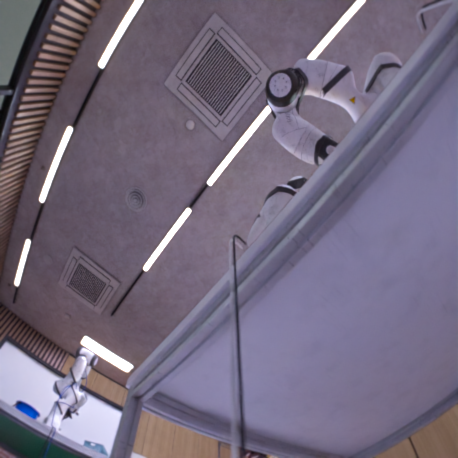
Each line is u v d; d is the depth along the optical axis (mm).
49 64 2031
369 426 808
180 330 514
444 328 563
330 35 2255
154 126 2729
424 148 354
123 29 2188
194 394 628
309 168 2978
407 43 2308
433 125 337
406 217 409
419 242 434
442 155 358
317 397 659
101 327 4117
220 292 468
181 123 2727
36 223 3170
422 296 499
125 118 2673
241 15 2255
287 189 754
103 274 3560
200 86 2522
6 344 2161
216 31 2294
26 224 3209
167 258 3489
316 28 2302
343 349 561
